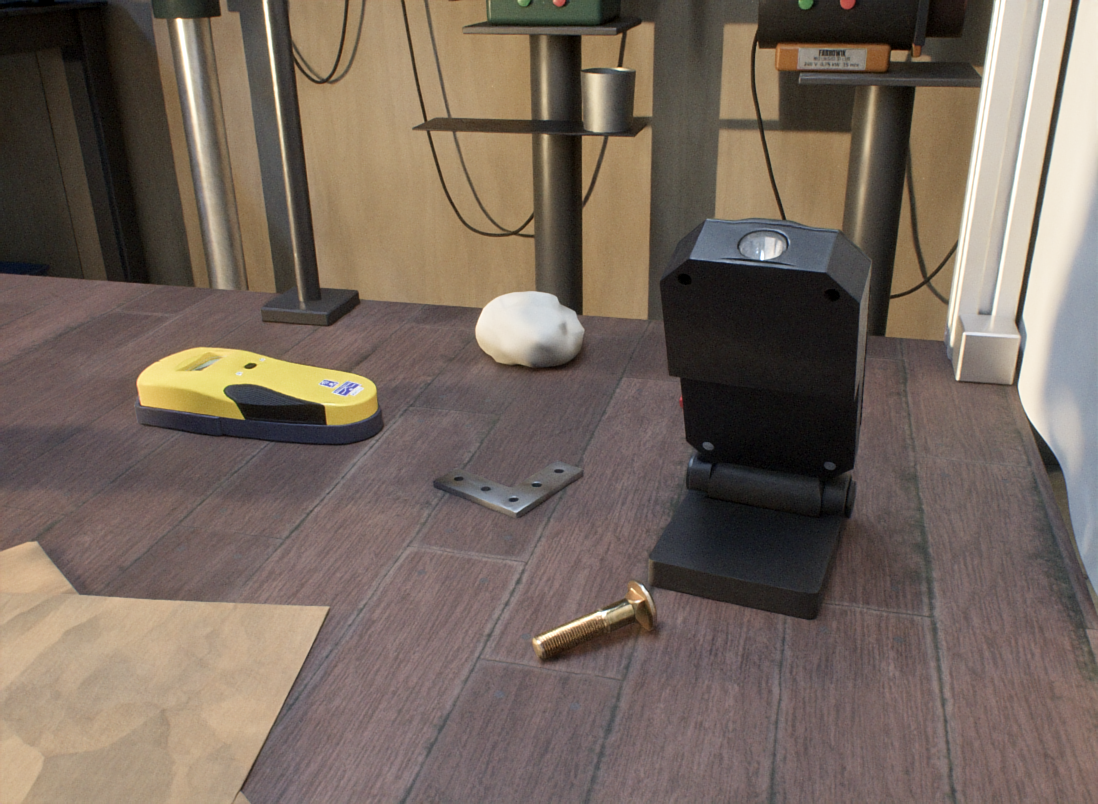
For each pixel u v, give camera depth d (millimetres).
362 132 2197
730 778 378
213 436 643
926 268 2025
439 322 828
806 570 474
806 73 1570
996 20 658
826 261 416
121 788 374
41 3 2134
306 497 571
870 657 439
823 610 470
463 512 554
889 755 387
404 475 593
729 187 2055
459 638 455
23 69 2334
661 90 2011
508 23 1716
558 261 1899
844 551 515
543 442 630
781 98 1963
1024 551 513
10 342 798
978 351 693
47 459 617
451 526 541
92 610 472
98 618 467
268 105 2224
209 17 1971
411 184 2217
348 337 799
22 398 700
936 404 673
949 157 1933
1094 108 565
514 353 724
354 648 449
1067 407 589
